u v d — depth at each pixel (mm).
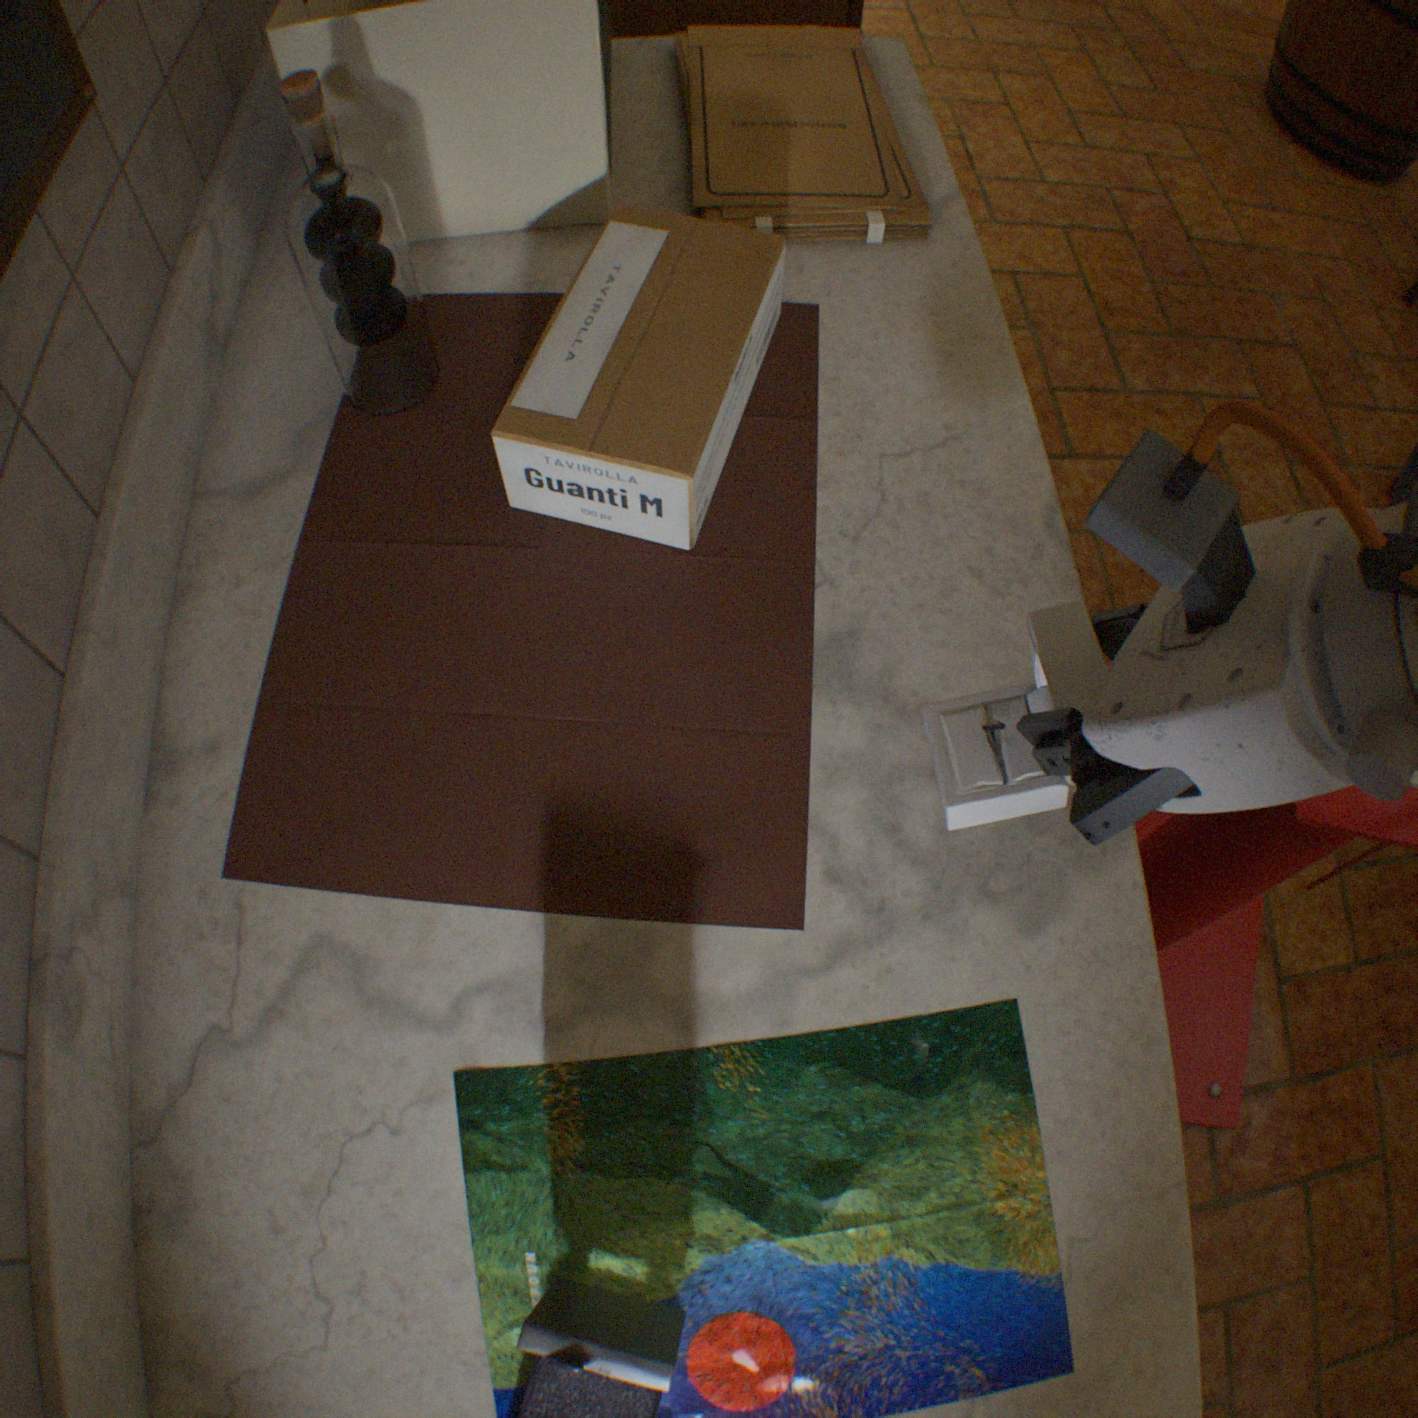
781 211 744
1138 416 1839
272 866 565
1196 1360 466
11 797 447
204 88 641
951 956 556
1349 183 2222
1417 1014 1412
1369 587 232
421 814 580
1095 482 1774
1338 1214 1293
